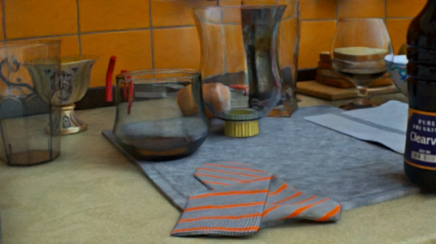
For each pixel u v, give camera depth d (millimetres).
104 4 842
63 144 634
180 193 447
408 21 1057
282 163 517
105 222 401
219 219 380
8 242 365
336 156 531
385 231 364
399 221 378
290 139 603
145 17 869
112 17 850
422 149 417
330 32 995
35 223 399
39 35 814
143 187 476
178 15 888
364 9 1014
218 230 366
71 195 460
